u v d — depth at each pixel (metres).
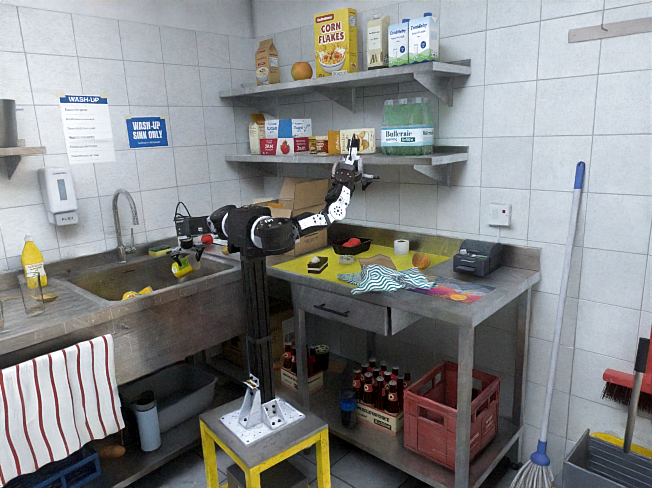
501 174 1.922
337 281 1.854
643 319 1.683
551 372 1.773
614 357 1.773
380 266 1.813
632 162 1.613
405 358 2.446
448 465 1.772
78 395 1.562
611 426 1.828
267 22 2.639
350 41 2.068
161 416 2.070
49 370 1.488
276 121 2.407
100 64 2.137
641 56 1.539
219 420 1.709
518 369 1.972
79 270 2.167
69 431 1.546
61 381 1.506
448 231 2.135
